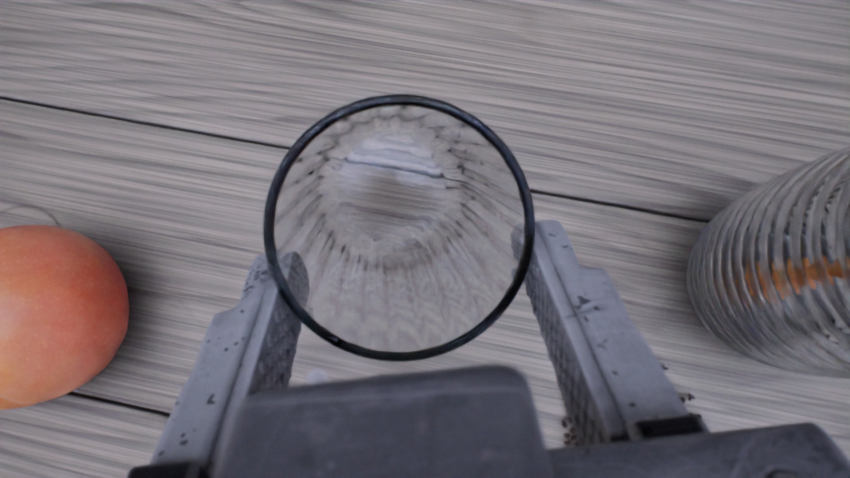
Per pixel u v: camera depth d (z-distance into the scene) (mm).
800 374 254
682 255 267
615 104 282
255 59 296
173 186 286
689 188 272
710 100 280
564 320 113
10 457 266
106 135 293
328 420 53
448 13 295
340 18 298
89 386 270
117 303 238
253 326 123
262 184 284
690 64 283
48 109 297
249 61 296
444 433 50
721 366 257
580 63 287
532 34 291
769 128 275
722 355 258
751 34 285
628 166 276
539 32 291
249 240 279
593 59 287
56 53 303
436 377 57
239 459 51
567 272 125
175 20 303
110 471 262
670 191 272
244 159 287
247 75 295
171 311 275
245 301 131
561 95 284
